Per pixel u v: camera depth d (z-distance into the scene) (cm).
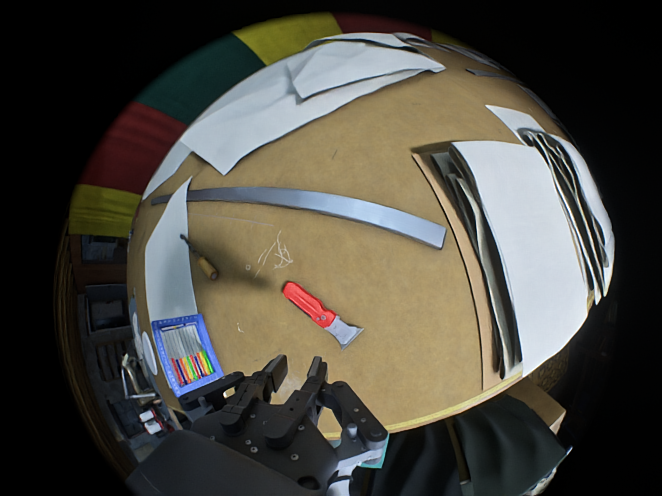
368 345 33.5
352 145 31.8
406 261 30.8
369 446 6.3
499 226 20.2
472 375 27.6
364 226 32.5
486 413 62.9
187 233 48.8
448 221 27.8
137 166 83.1
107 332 206.8
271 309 38.9
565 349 58.4
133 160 66.7
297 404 8.5
